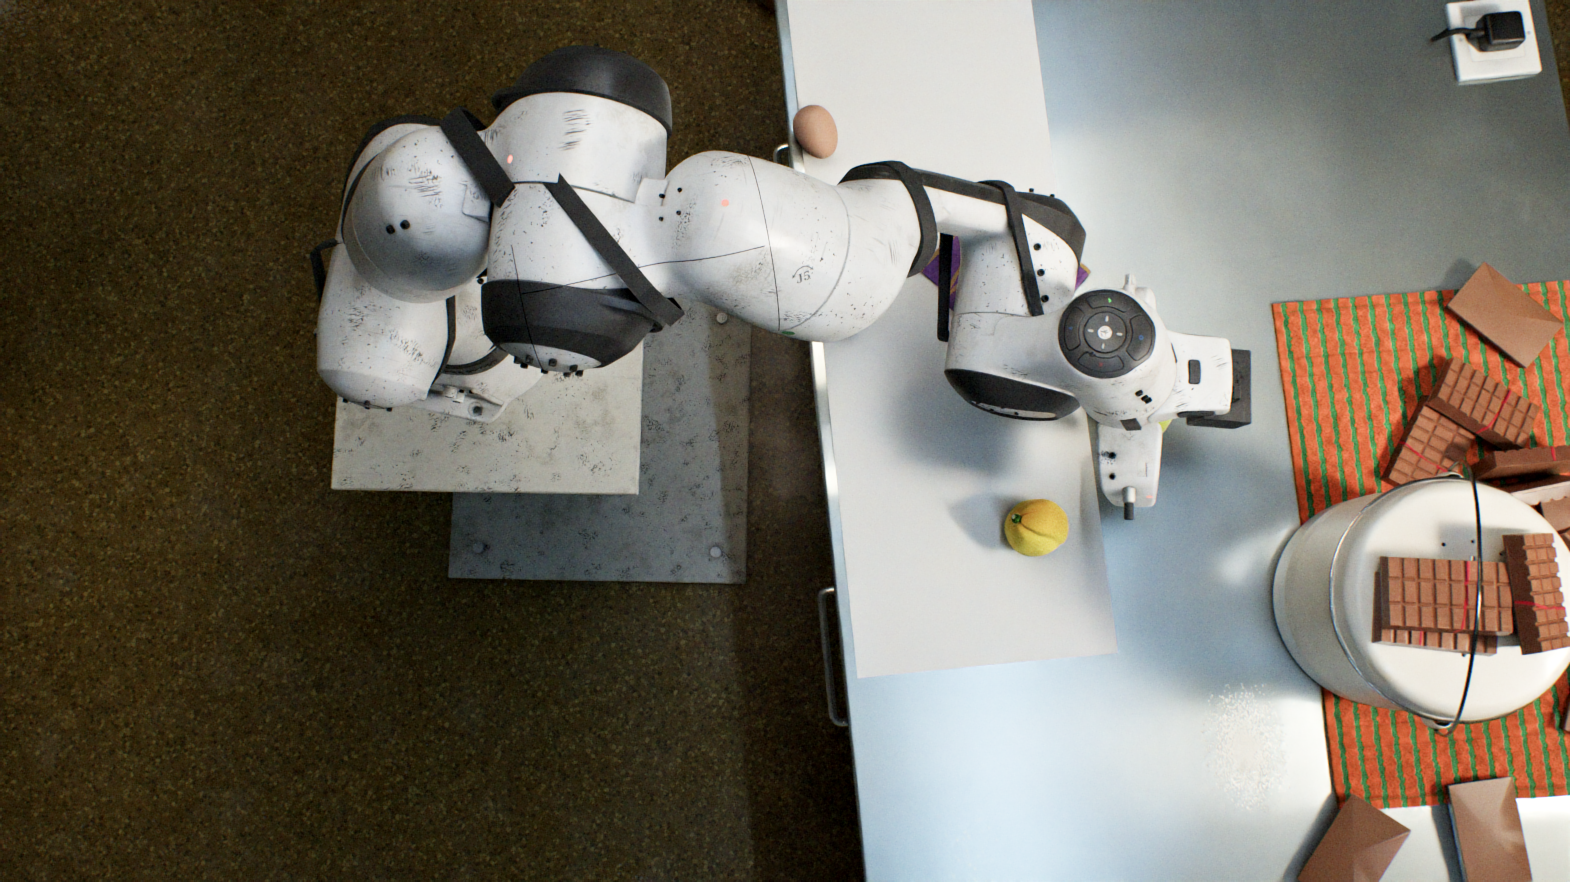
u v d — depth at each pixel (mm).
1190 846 1305
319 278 1180
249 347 2327
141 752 2232
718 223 854
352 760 2217
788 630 2220
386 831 2198
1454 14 1409
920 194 986
